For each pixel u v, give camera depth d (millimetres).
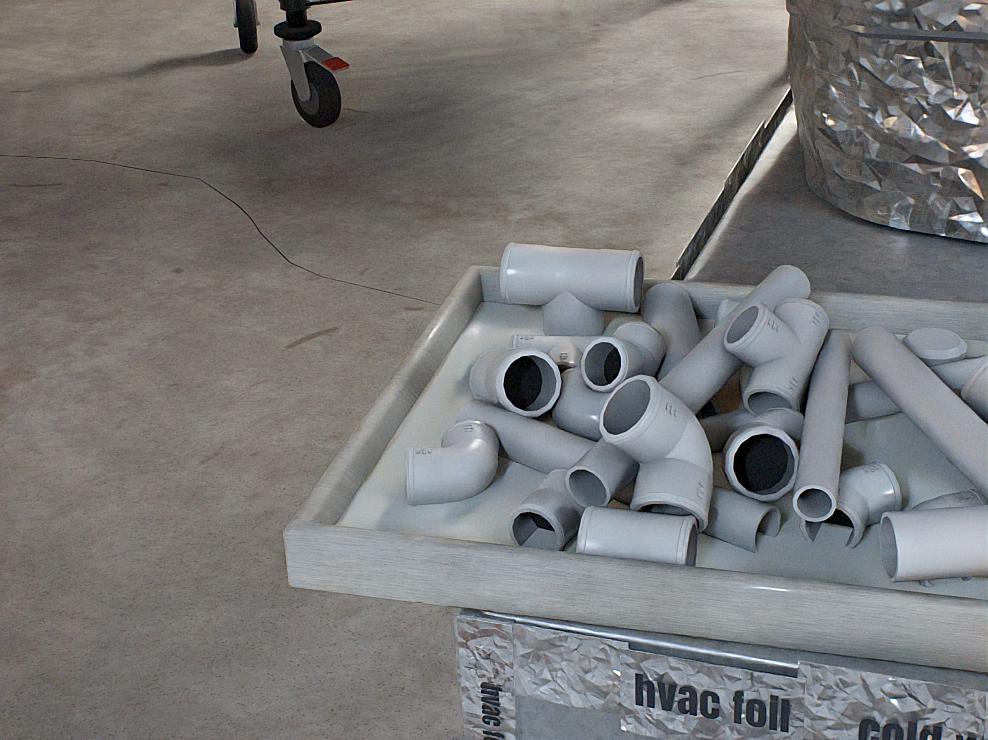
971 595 860
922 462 974
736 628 850
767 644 850
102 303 2133
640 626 865
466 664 900
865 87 1250
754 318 996
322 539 894
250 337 2031
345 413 1857
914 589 866
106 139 2667
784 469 944
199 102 2807
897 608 821
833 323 1123
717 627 853
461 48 3008
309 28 2612
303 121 2703
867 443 995
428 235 2279
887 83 1238
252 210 2383
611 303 1105
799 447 949
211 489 1729
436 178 2461
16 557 1634
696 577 846
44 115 2782
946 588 866
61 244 2305
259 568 1600
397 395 1028
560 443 970
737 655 848
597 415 998
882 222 1297
